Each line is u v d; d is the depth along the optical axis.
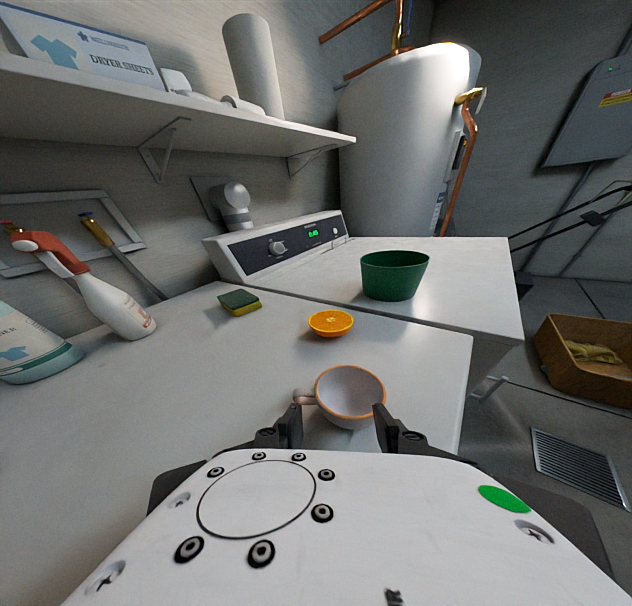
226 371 0.280
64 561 0.138
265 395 0.238
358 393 0.217
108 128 0.367
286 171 0.846
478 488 0.054
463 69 0.633
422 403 0.207
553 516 0.058
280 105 0.537
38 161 0.384
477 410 0.923
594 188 1.491
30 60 0.218
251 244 0.591
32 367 0.297
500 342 0.286
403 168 0.794
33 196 0.385
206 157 0.600
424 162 0.780
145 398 0.255
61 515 0.161
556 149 1.406
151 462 0.188
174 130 0.395
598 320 1.076
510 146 1.574
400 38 0.663
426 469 0.063
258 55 0.463
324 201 1.112
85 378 0.303
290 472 0.062
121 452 0.199
